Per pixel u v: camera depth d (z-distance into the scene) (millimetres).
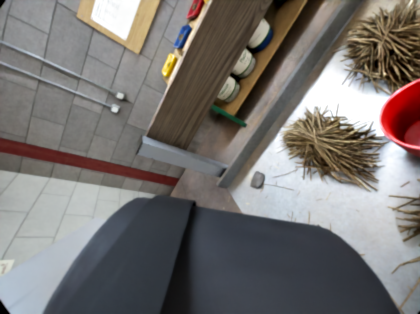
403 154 286
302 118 437
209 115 2277
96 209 1905
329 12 1405
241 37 418
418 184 264
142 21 1504
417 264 243
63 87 1536
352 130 337
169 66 1502
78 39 1425
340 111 382
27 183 1739
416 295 234
